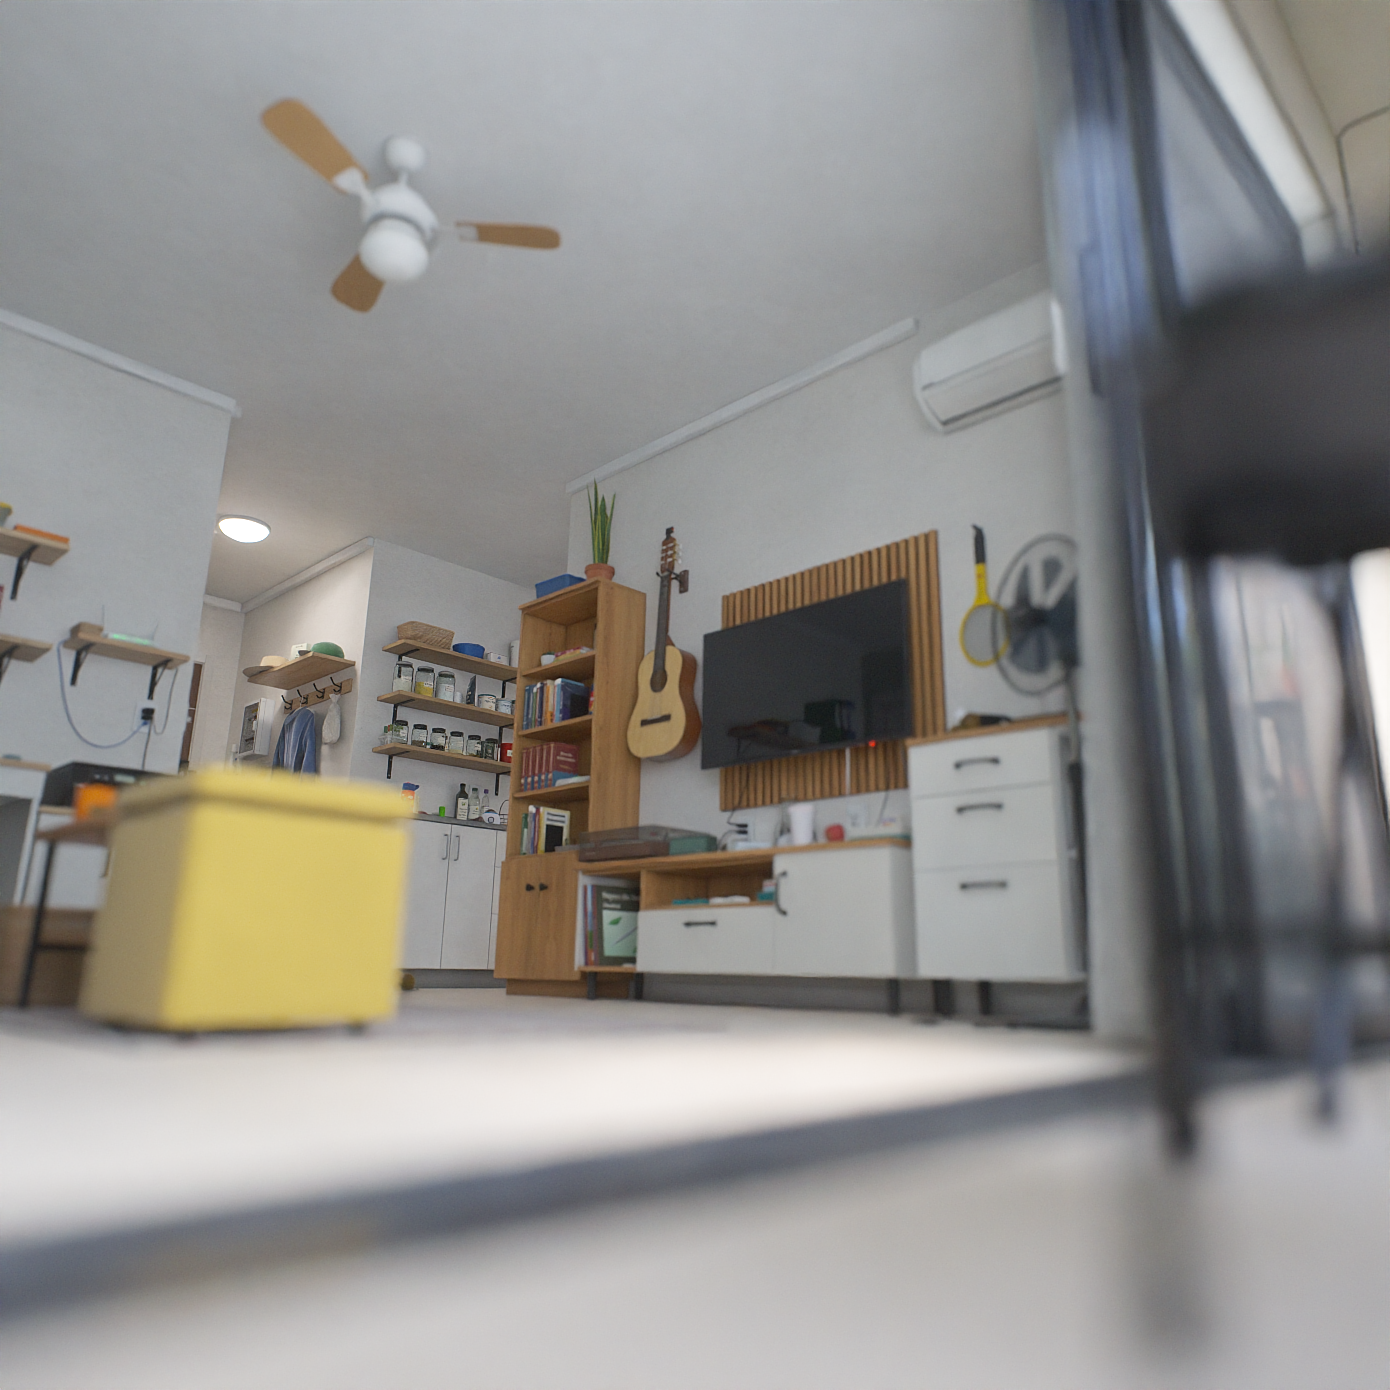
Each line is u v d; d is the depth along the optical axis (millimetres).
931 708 3535
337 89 2956
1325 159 2812
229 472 5287
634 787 4498
